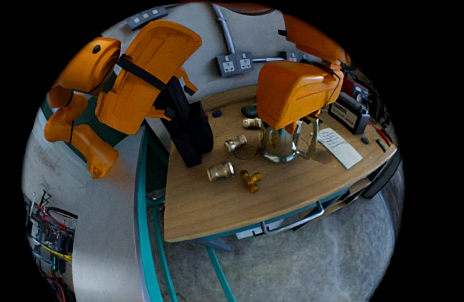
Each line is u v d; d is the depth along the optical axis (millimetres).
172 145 425
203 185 282
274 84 86
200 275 844
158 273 925
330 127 266
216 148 341
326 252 636
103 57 51
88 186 455
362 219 595
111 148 453
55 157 438
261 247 839
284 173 238
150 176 1071
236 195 244
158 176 1092
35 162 290
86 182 752
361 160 179
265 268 747
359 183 396
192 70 363
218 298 712
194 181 296
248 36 242
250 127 355
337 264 546
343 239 617
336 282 473
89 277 180
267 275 715
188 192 284
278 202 211
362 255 451
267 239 856
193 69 360
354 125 201
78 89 63
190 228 234
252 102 460
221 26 205
